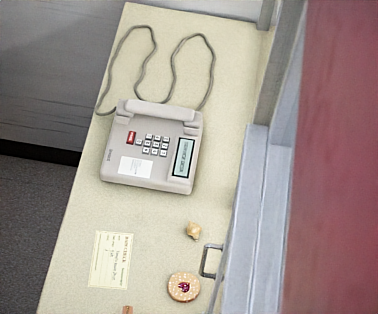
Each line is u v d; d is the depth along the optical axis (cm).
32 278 269.1
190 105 198.1
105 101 196.6
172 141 186.0
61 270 168.8
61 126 277.0
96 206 178.8
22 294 265.4
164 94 199.5
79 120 272.3
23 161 296.5
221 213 180.4
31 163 296.2
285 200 101.4
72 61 246.3
